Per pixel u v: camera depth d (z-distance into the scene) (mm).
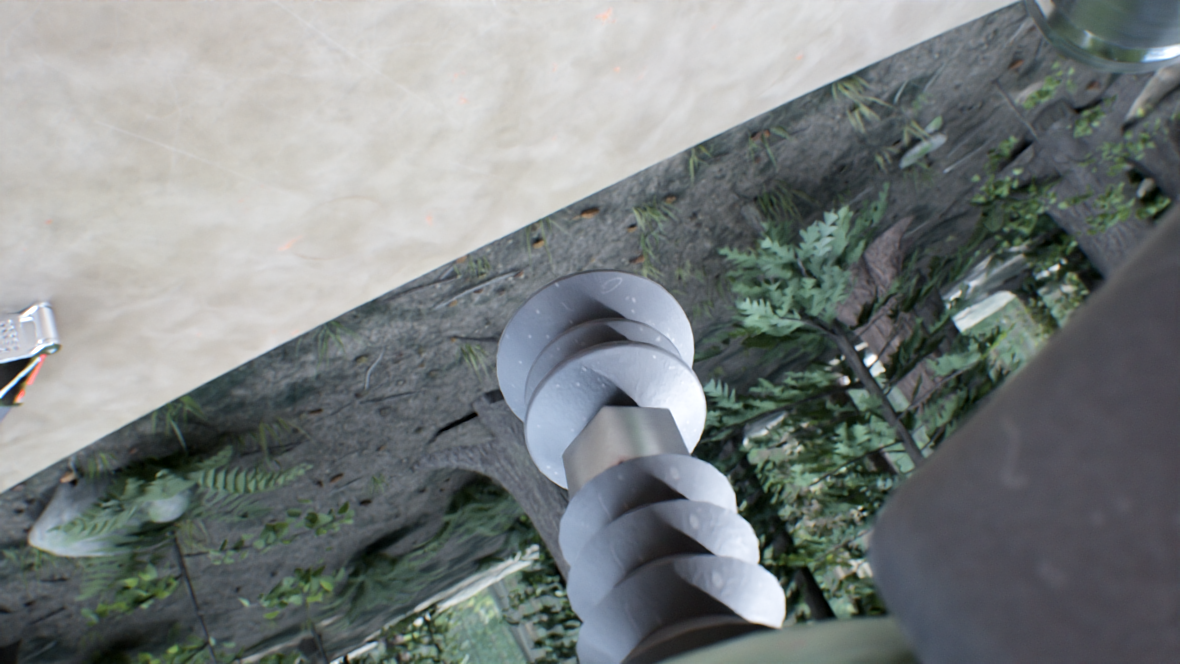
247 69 296
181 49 268
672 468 56
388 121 375
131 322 406
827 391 3210
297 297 484
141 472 2368
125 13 240
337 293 507
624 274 78
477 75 378
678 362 70
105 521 1999
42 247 315
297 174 374
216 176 342
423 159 420
